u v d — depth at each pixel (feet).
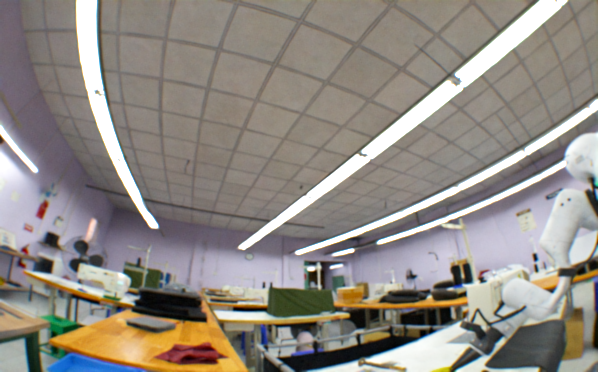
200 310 4.435
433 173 13.586
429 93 4.928
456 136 10.017
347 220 22.008
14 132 4.231
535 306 0.766
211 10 4.536
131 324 2.197
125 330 1.898
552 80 5.479
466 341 1.650
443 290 5.903
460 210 13.557
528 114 7.796
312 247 21.668
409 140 10.501
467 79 4.155
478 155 11.529
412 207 11.845
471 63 3.693
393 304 7.165
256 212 19.512
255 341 4.645
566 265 0.719
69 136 8.558
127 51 5.176
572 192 0.846
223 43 5.714
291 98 8.153
